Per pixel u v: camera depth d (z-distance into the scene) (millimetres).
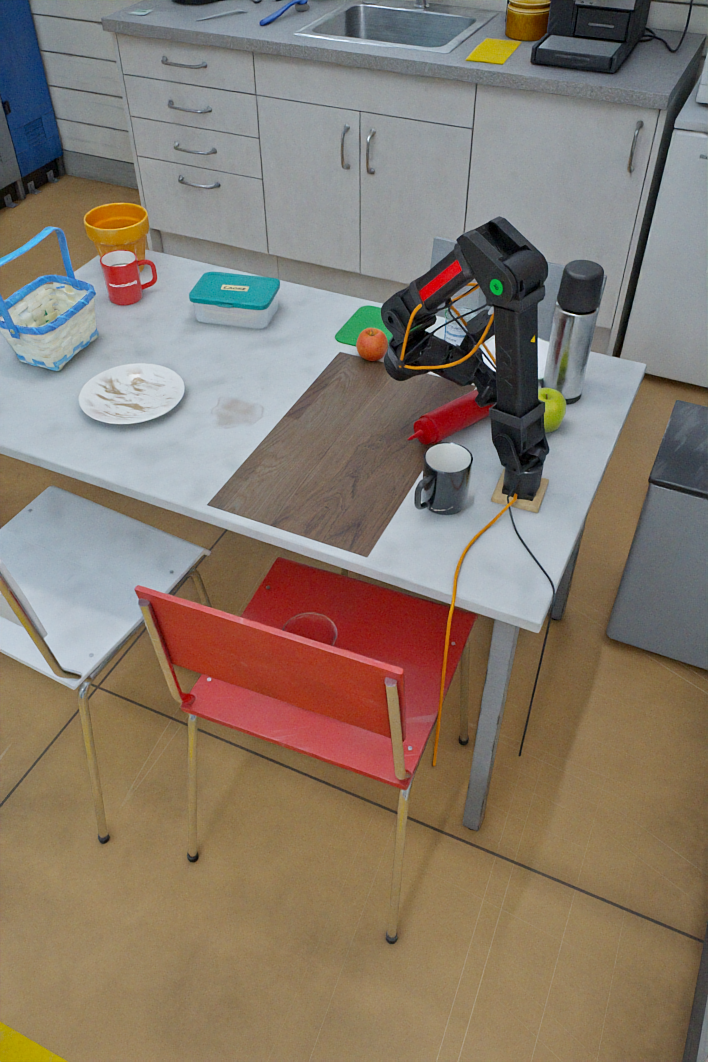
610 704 2090
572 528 1453
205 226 3452
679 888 1772
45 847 1844
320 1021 1602
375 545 1427
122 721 2065
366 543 1430
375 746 1493
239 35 2873
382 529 1453
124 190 4201
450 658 1630
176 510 1517
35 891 1777
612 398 1712
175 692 1484
